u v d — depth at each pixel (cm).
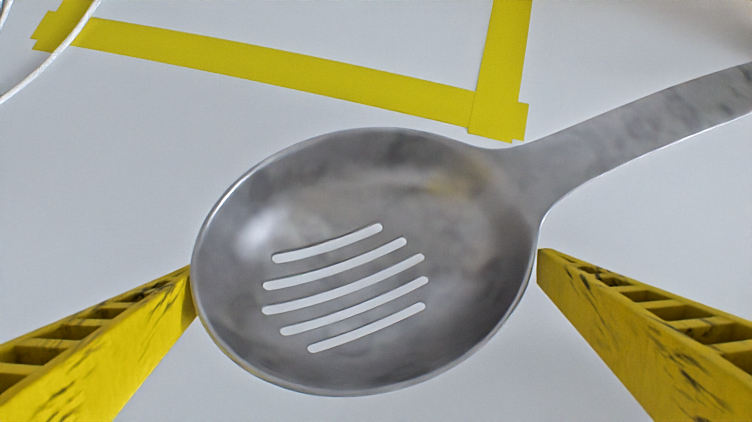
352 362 12.4
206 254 11.9
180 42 29.8
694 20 31.1
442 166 15.0
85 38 30.1
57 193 25.9
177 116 27.8
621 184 26.4
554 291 11.6
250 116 27.8
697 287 24.2
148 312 9.1
